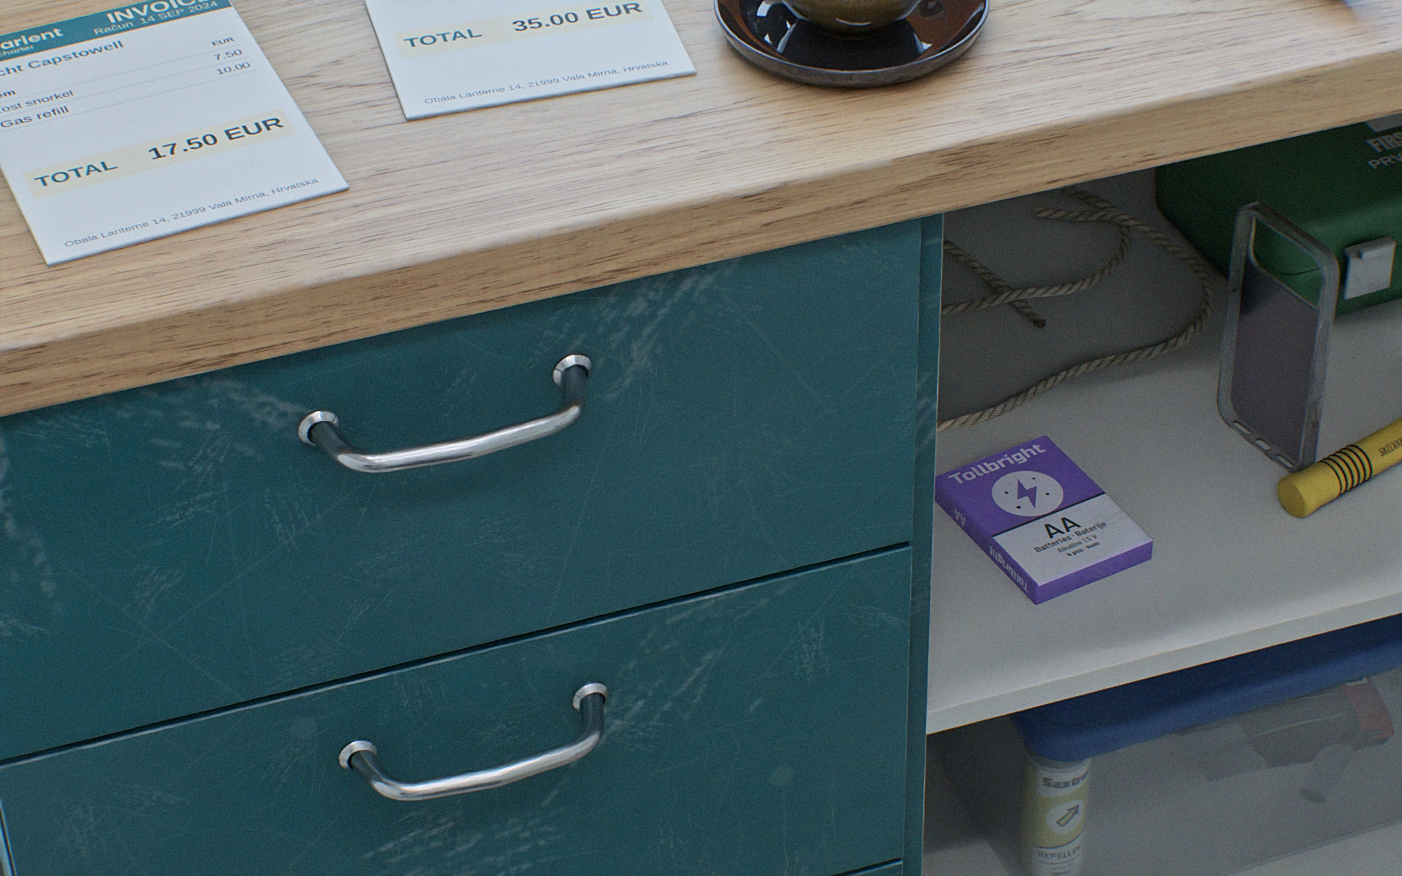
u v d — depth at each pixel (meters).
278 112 1.576
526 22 1.636
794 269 1.573
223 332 1.468
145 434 1.506
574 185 1.522
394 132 1.563
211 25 1.643
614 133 1.557
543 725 1.703
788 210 1.531
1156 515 1.972
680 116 1.567
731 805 1.786
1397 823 2.262
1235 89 1.577
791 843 1.821
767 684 1.739
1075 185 2.257
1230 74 1.583
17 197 1.524
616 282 1.524
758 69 1.599
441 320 1.504
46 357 1.445
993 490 1.968
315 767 1.667
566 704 1.699
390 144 1.554
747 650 1.718
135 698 1.600
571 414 1.533
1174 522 1.966
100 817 1.640
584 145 1.549
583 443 1.596
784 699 1.750
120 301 1.458
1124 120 1.565
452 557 1.613
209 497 1.541
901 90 1.580
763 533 1.671
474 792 1.716
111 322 1.447
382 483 1.570
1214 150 1.595
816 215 1.539
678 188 1.518
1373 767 2.307
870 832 1.837
